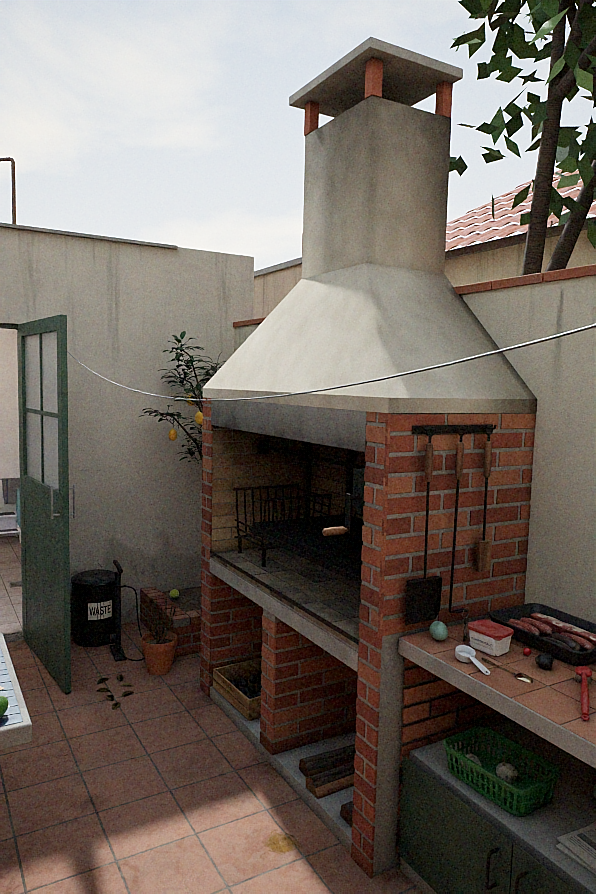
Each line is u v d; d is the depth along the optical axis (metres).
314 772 2.747
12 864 2.300
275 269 8.187
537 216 3.735
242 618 3.603
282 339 2.956
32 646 4.067
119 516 4.490
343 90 2.869
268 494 3.555
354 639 2.313
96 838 2.440
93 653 4.074
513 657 2.075
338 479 3.461
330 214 2.871
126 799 2.670
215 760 2.959
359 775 2.316
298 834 2.488
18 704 1.945
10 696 1.990
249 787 2.769
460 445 2.221
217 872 2.286
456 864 2.047
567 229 4.012
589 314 2.254
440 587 2.231
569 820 1.937
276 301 8.293
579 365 2.294
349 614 2.596
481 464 2.342
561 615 2.342
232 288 4.737
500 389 2.398
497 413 2.360
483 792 2.037
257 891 2.205
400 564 2.199
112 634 4.052
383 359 2.236
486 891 1.938
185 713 3.369
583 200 3.995
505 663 2.029
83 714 3.334
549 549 2.427
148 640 3.897
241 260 4.751
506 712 1.817
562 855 1.791
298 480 3.696
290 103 3.025
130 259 4.354
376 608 2.200
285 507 3.670
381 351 2.264
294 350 2.807
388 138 2.647
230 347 4.776
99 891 2.189
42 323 3.599
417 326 2.472
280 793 2.734
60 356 3.354
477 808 2.008
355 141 2.693
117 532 4.494
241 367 3.185
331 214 2.864
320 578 3.064
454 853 2.053
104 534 4.450
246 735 3.150
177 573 4.745
